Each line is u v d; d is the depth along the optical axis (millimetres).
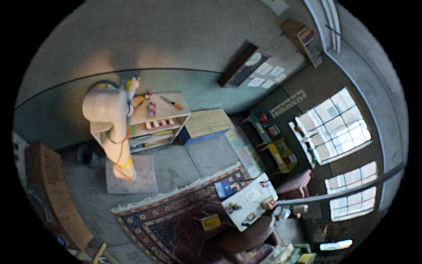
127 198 1193
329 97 1583
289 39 855
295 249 1308
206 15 469
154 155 1691
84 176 998
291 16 479
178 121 1416
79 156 937
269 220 1103
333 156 1733
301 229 2071
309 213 1963
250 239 849
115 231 804
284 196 1735
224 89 1616
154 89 1055
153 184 758
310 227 1921
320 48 1060
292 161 2371
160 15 366
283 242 1637
